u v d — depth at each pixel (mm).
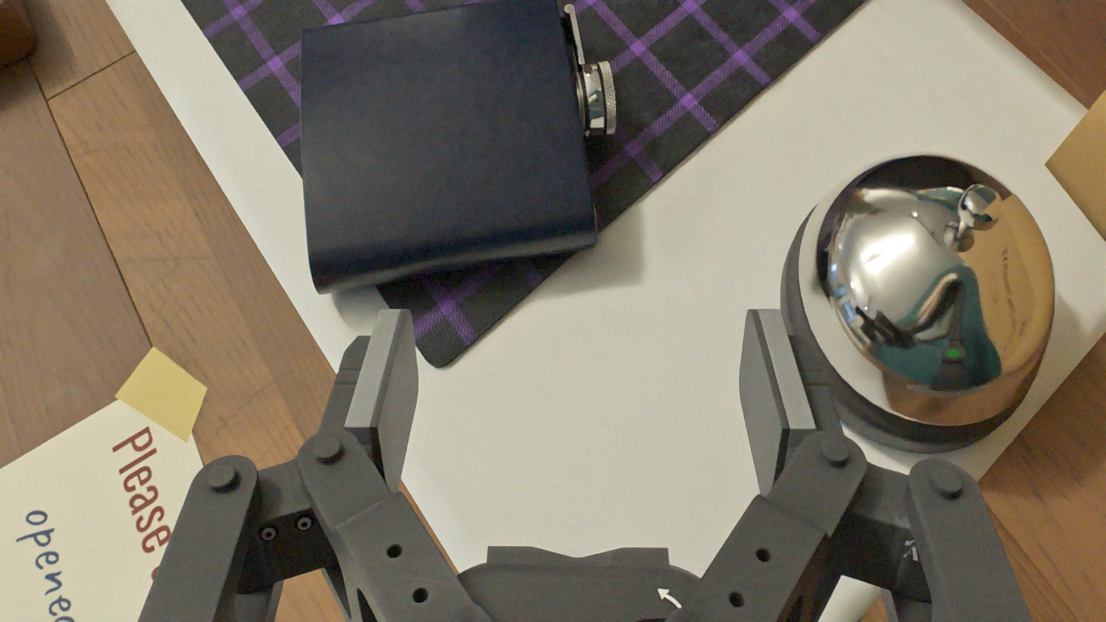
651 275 287
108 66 325
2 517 254
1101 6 333
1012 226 237
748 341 185
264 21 330
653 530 252
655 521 253
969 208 224
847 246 246
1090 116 280
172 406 268
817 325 254
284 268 289
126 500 256
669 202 298
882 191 248
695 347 276
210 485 144
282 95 316
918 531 137
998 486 257
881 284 237
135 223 296
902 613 147
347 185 272
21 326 281
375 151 276
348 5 333
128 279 288
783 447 157
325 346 277
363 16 331
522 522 253
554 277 287
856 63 322
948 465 145
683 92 315
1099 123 278
